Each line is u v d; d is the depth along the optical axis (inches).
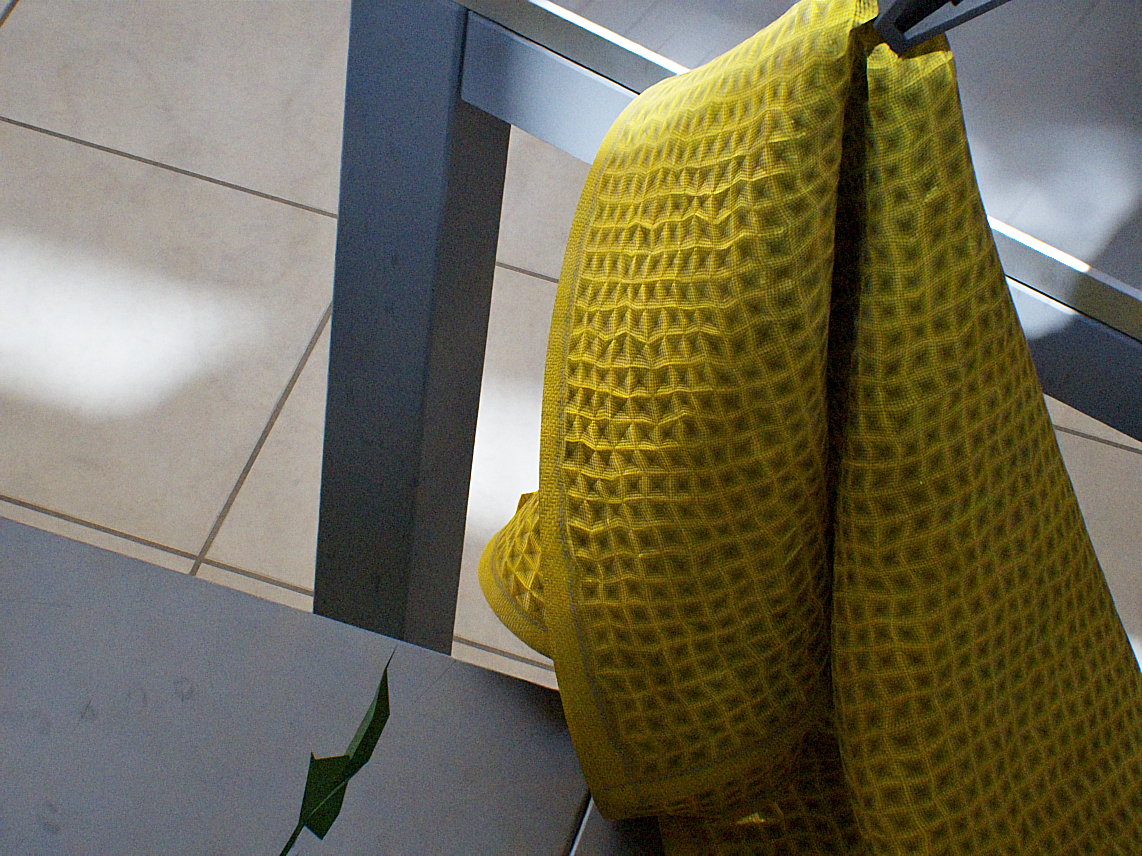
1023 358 25.96
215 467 77.92
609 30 35.23
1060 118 34.92
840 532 25.77
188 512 76.90
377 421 41.64
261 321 81.31
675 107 25.44
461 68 36.96
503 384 80.60
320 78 87.59
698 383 25.03
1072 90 35.25
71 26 88.09
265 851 28.22
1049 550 26.61
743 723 26.89
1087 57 35.64
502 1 35.77
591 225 26.25
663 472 25.53
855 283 26.61
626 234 25.64
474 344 41.47
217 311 81.40
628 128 26.26
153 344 80.45
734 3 35.72
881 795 26.01
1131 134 34.85
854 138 25.33
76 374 79.54
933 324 24.79
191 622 29.84
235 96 86.80
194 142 85.46
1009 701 26.47
